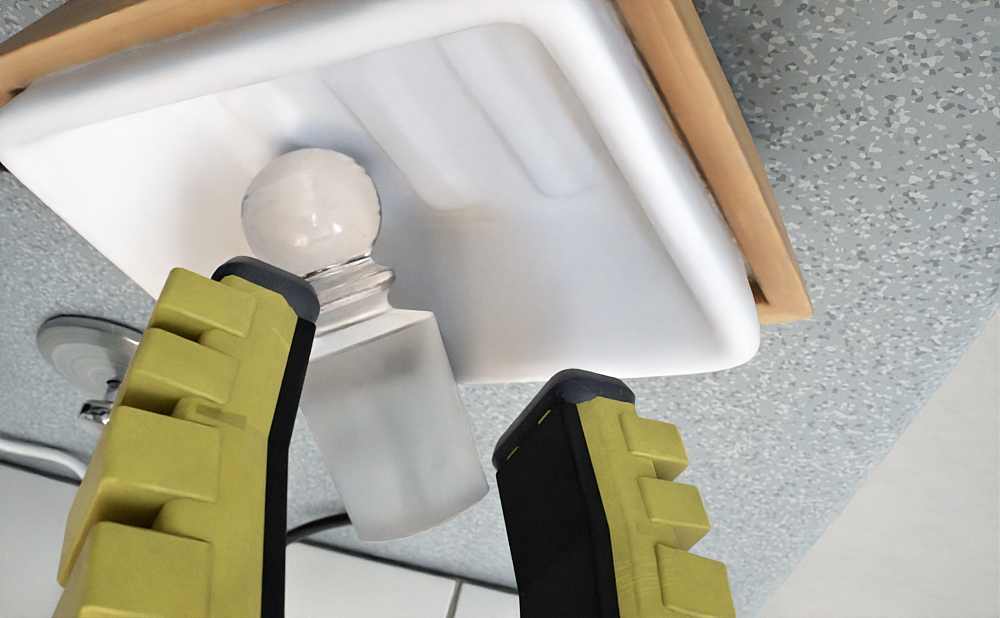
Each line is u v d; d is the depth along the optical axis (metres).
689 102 0.143
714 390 0.282
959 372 0.548
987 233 0.204
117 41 0.160
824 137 0.193
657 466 0.144
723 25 0.176
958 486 0.513
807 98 0.186
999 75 0.170
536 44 0.160
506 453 0.154
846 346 0.249
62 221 0.288
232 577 0.099
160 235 0.197
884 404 0.268
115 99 0.152
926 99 0.179
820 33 0.173
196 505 0.102
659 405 0.296
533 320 0.192
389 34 0.127
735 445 0.306
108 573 0.092
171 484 0.101
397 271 0.211
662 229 0.148
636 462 0.140
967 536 0.499
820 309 0.239
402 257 0.211
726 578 0.133
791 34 0.174
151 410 0.113
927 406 0.537
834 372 0.260
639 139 0.134
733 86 0.188
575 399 0.145
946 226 0.205
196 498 0.102
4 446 0.468
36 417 0.438
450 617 0.471
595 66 0.125
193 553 0.098
